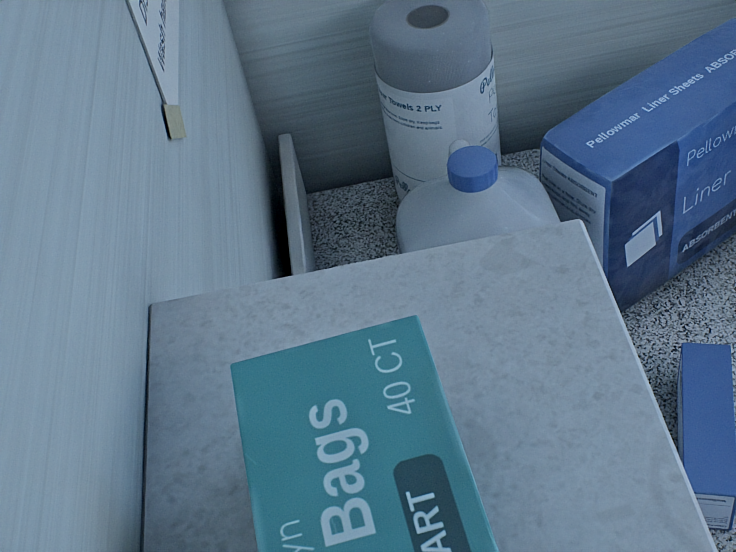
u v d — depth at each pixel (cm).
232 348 47.5
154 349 48.2
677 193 99.7
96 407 39.0
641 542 37.9
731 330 104.7
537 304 46.6
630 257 101.3
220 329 48.4
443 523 32.7
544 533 38.7
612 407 42.1
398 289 48.5
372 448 35.1
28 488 30.9
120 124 52.1
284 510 33.9
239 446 43.6
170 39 71.0
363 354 38.0
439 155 108.0
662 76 101.5
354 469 34.6
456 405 43.4
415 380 36.8
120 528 39.0
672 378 101.6
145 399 46.3
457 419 42.9
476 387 43.9
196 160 73.1
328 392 37.0
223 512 41.4
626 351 44.0
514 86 124.3
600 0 117.2
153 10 66.7
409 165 110.7
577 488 39.8
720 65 101.3
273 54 116.6
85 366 38.7
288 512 33.8
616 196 94.1
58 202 39.4
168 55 68.9
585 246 48.7
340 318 47.8
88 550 35.0
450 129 105.5
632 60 123.8
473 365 44.7
